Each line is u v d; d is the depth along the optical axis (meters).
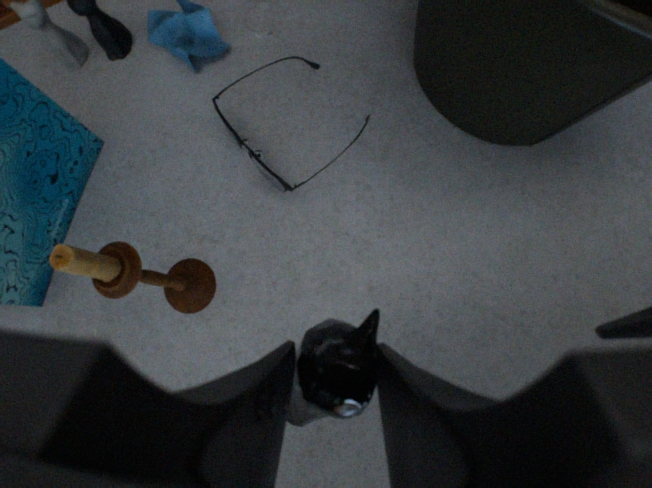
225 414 0.061
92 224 0.372
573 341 0.339
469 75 0.289
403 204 0.368
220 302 0.355
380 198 0.370
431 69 0.337
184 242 0.366
